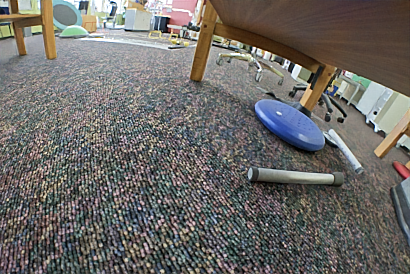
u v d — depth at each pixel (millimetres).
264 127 503
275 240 193
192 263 152
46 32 566
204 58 659
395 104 1156
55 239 118
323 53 313
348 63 250
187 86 650
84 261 114
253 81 1096
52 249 107
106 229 159
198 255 163
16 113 257
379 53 102
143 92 512
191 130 392
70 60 710
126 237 159
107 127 324
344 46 165
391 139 545
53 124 277
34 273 75
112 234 156
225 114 510
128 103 431
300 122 488
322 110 1073
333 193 300
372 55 122
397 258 130
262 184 291
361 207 265
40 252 96
